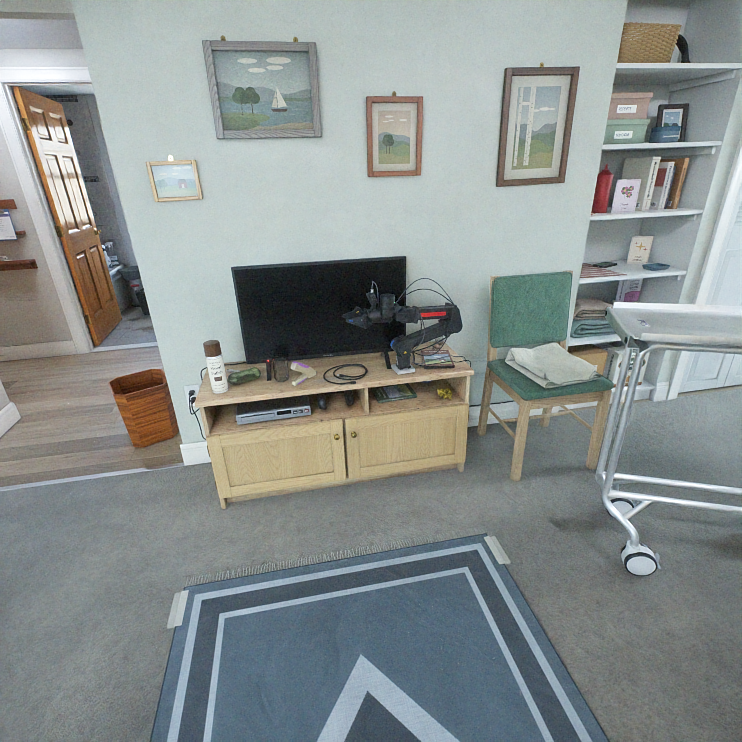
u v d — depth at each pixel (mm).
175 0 1549
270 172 1828
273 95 1713
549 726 1168
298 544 1783
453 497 2006
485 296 2246
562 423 2550
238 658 1362
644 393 2761
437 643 1383
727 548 1688
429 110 1845
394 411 1951
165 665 1356
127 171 1731
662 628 1408
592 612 1467
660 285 2598
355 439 1948
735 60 2048
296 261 1996
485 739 1146
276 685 1286
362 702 1237
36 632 1472
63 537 1864
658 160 2226
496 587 1561
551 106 1923
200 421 2232
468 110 1873
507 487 2056
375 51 1723
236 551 1761
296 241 1960
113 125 1662
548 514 1887
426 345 2220
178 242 1871
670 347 1338
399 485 2097
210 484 2154
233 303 2020
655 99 2396
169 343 2040
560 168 2033
